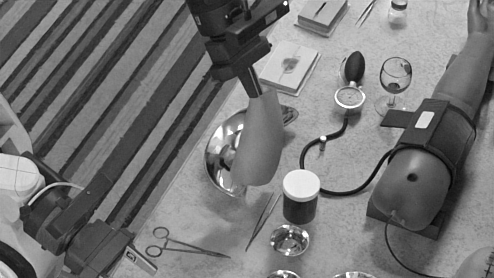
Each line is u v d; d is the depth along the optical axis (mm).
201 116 3351
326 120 2345
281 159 2277
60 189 1944
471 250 2141
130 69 3469
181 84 3432
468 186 2239
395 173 2100
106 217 3112
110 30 3576
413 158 2118
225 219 2181
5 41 3540
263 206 2201
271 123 2121
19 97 3390
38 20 3601
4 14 3616
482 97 2302
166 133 3307
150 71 3465
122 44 3537
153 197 3158
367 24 2527
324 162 2273
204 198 2212
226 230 2164
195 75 3457
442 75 2319
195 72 3465
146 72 3462
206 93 3410
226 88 3424
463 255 2134
